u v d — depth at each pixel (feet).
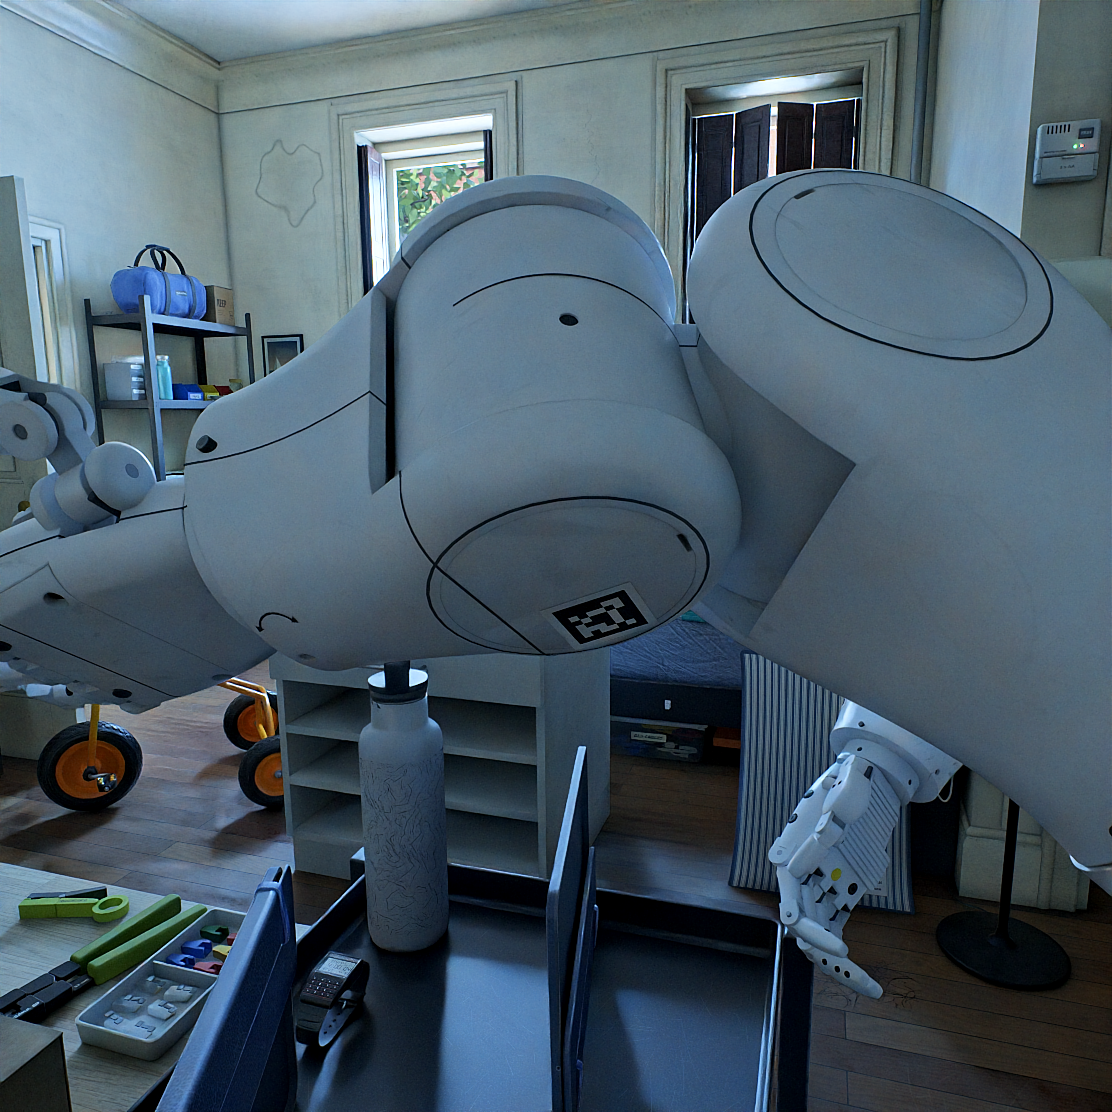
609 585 0.573
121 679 0.831
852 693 0.644
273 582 0.603
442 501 0.497
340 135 14.956
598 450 0.481
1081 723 0.506
